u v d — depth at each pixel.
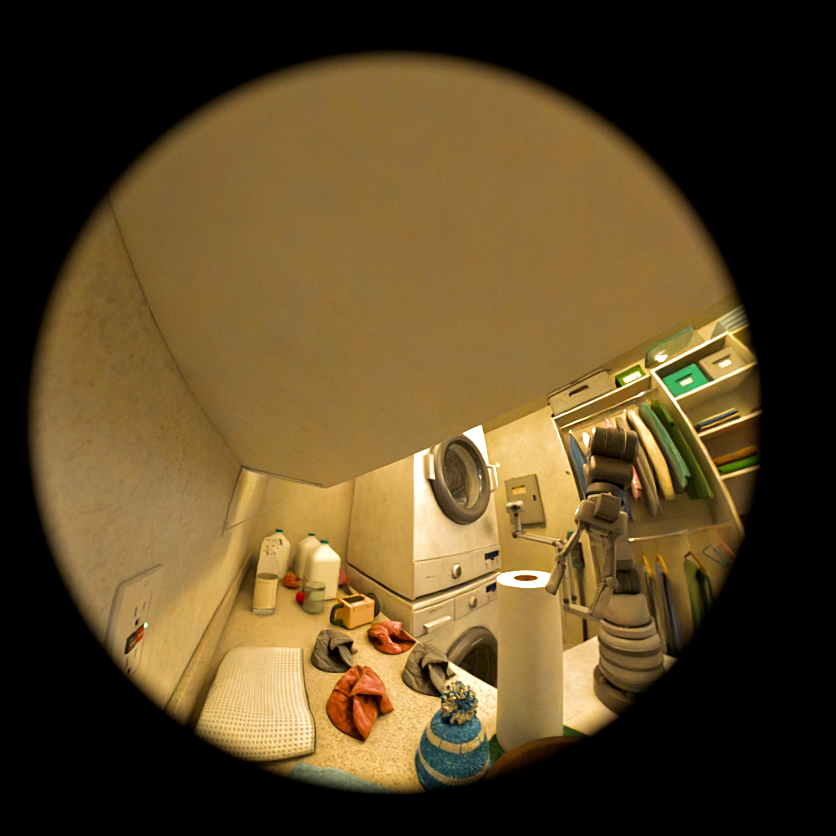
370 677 0.220
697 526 0.514
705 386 0.505
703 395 0.558
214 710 0.092
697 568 0.355
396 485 0.864
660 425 0.645
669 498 0.570
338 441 0.202
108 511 0.054
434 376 0.108
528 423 1.968
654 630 0.171
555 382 0.102
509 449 2.091
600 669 0.209
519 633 0.172
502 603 0.216
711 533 0.433
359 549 0.965
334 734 0.125
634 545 0.812
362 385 0.118
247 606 0.441
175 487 0.127
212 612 0.253
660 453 0.633
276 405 0.142
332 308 0.072
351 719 0.153
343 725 0.141
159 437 0.096
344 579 0.820
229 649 0.241
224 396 0.131
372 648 0.361
